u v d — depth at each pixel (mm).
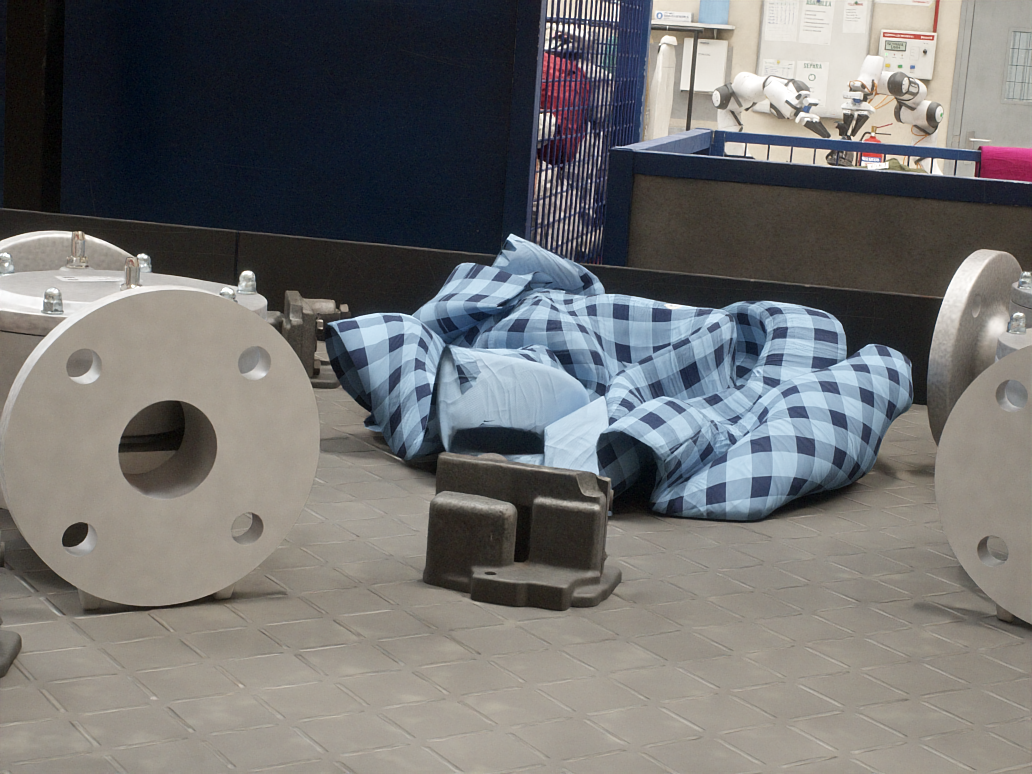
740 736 829
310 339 1561
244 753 771
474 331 1412
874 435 1301
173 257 1826
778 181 2986
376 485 1243
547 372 1253
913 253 2979
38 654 872
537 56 2979
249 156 3139
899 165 3884
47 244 1113
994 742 844
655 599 1028
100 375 911
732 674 912
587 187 3577
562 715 840
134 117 3174
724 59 12251
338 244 1785
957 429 1026
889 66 12039
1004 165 3954
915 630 1005
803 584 1078
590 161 3829
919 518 1257
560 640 946
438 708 838
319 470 1274
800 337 1377
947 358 1370
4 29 3201
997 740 847
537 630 959
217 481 951
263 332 947
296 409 964
